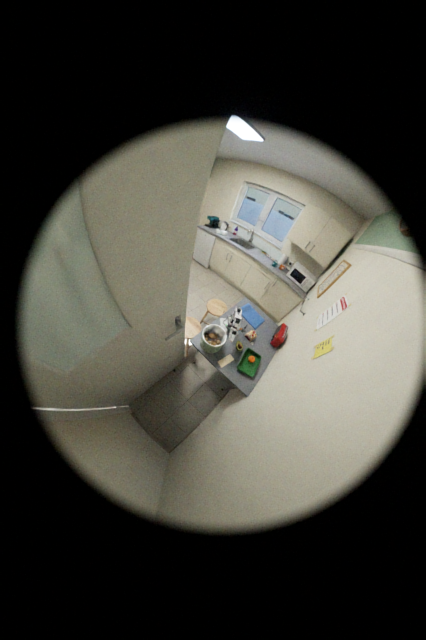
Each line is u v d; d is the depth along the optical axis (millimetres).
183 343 1083
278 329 1254
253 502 125
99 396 493
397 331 150
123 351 481
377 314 268
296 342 932
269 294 2170
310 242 1372
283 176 1033
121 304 323
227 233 2112
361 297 422
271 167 996
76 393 301
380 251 318
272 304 2246
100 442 321
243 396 987
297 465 175
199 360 1671
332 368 379
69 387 251
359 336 326
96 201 82
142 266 296
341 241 1039
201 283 2481
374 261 383
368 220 599
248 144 515
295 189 1104
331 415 232
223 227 2163
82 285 183
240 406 858
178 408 1262
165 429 1073
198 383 1504
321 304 956
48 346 139
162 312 540
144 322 483
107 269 211
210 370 1643
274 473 196
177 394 1350
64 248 93
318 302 1065
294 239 1508
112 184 79
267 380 868
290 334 1222
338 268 993
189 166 137
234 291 2645
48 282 92
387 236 254
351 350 333
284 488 128
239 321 902
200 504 169
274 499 109
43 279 77
